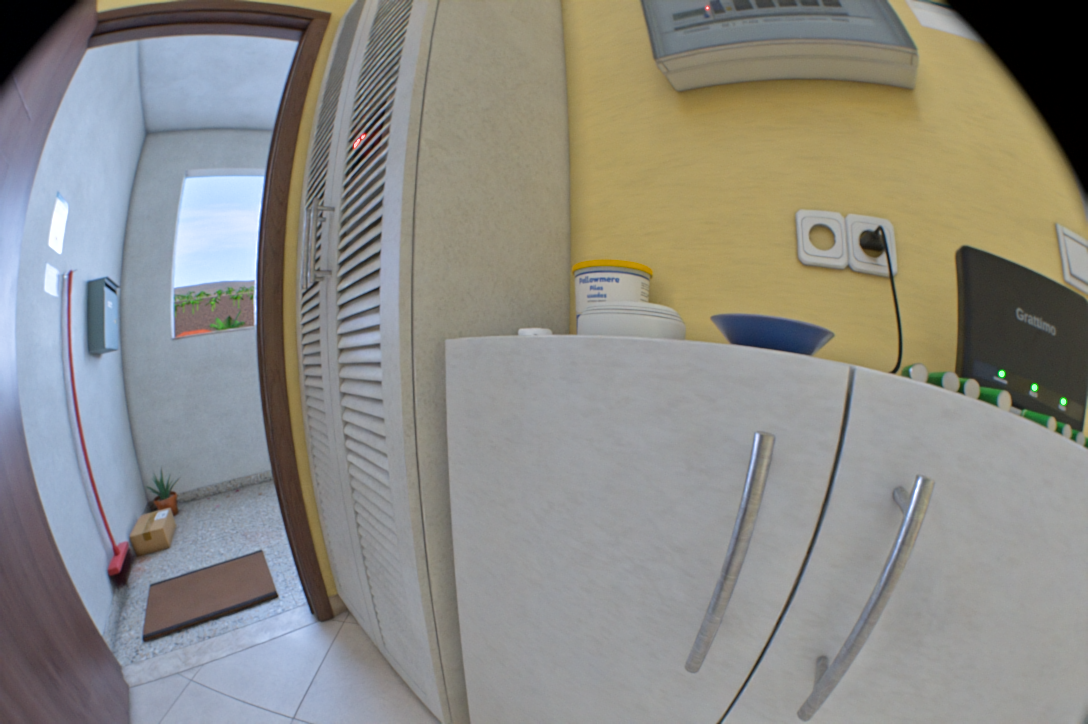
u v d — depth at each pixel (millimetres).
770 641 200
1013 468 57
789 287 336
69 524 560
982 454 75
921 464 109
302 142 595
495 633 449
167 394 1559
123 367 1280
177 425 1655
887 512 129
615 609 295
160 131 807
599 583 303
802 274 317
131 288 1170
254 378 1989
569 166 503
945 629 93
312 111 564
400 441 442
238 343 1841
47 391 466
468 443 395
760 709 201
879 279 239
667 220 426
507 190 433
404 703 767
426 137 321
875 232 198
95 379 880
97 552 729
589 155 470
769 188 302
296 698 717
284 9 281
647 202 436
